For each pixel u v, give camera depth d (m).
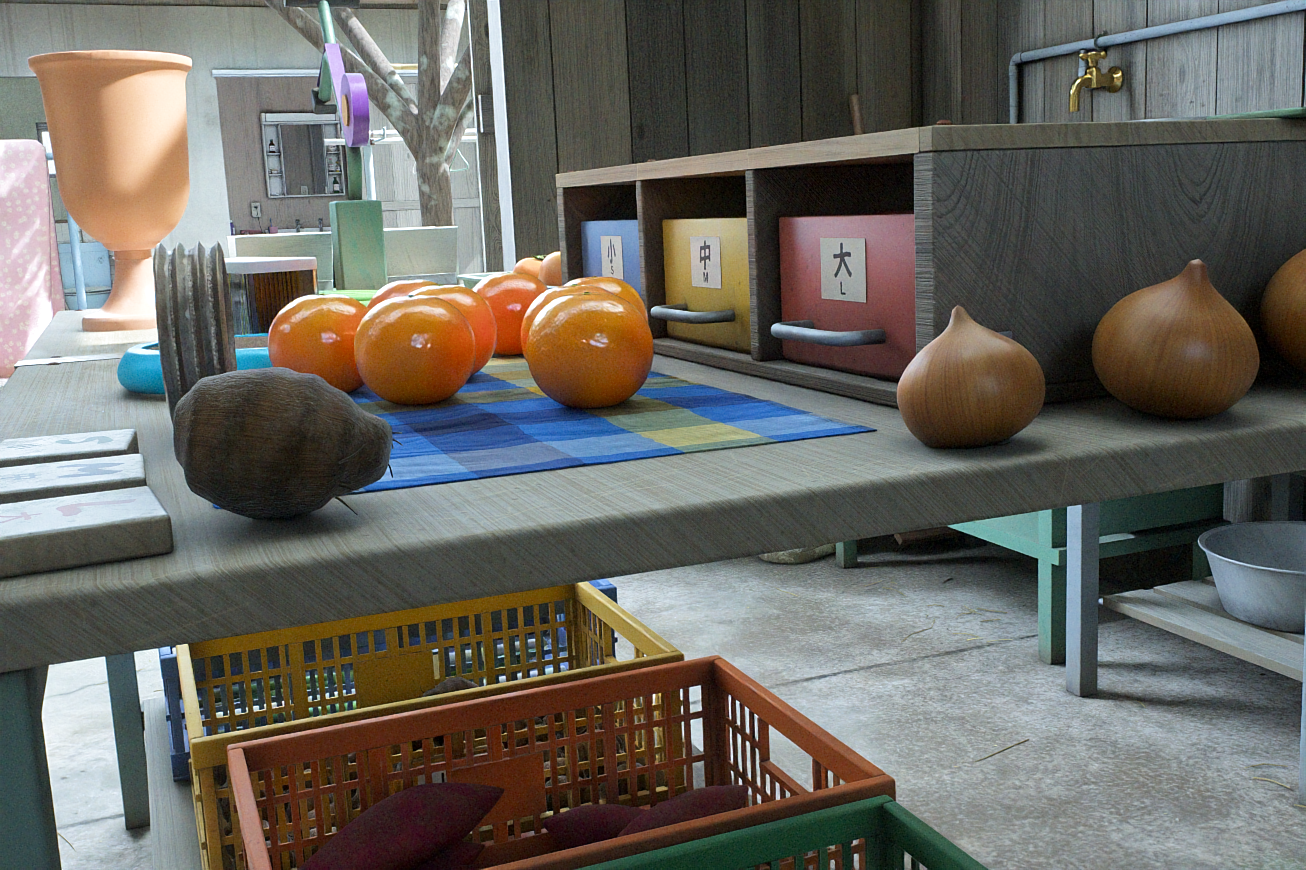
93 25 8.600
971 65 3.320
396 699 1.705
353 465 0.482
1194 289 0.606
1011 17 3.154
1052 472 0.551
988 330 0.574
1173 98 2.706
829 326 0.765
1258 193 0.715
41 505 0.472
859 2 3.427
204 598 0.426
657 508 0.487
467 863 1.306
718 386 0.804
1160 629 2.673
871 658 2.579
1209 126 0.695
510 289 0.982
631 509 0.486
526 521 0.475
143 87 1.427
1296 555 2.313
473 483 0.546
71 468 0.543
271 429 0.465
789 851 1.052
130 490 0.492
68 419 0.786
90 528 0.437
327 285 1.822
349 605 0.444
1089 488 0.560
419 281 0.951
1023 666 2.499
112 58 1.397
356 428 0.481
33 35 8.475
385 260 1.731
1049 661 2.500
